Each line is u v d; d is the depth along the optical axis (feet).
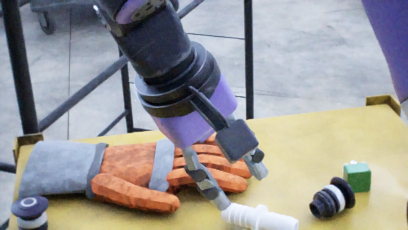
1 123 9.926
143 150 2.594
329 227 2.249
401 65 1.049
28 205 2.183
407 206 1.149
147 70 1.726
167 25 1.713
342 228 2.241
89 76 11.308
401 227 2.228
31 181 2.435
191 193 2.467
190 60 1.767
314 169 2.574
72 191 2.429
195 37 12.702
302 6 14.059
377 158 2.623
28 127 3.877
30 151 2.788
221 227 2.278
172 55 1.728
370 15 1.070
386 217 2.281
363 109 2.994
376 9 1.042
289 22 13.223
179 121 1.811
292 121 2.923
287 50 11.947
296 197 2.414
